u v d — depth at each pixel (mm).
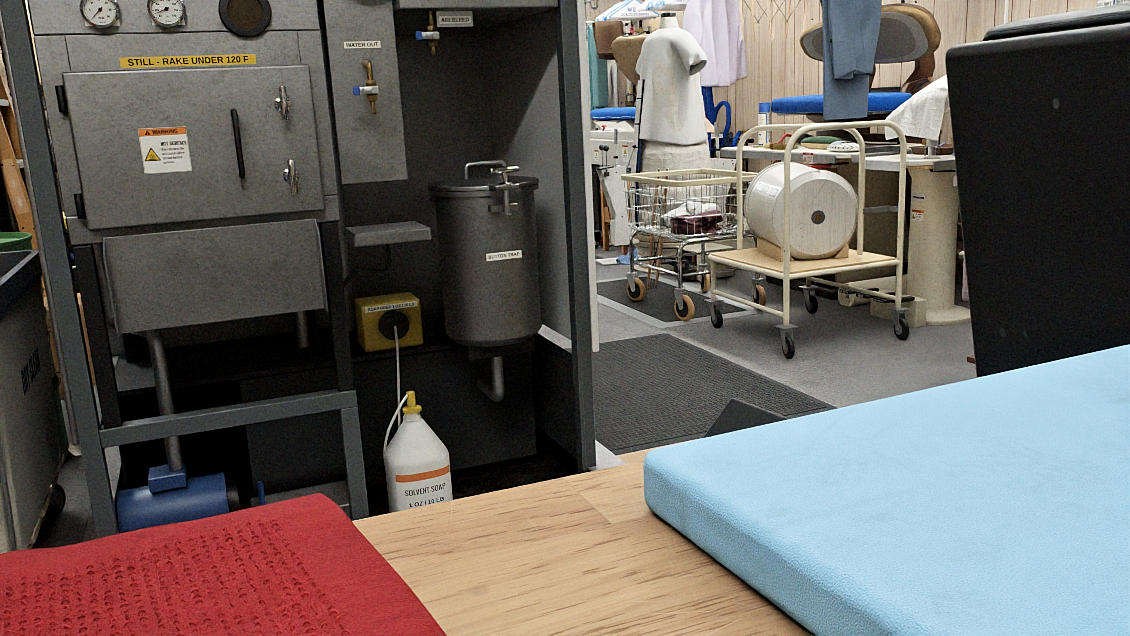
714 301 4216
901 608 228
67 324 1866
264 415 2052
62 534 2443
